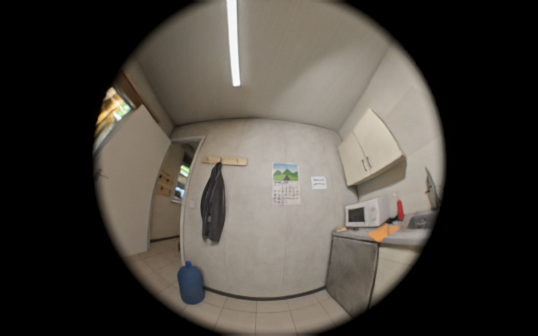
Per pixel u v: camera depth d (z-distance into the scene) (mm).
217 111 1248
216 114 1298
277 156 1117
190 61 426
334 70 584
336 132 1470
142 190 480
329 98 965
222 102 1115
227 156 1072
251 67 704
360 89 646
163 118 924
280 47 477
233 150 1115
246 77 820
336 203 885
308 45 405
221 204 801
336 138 1387
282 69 726
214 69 640
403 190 255
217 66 615
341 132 1391
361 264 200
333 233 684
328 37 255
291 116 1368
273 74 794
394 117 326
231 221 756
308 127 1416
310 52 475
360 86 608
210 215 699
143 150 521
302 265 549
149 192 608
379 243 188
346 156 1004
